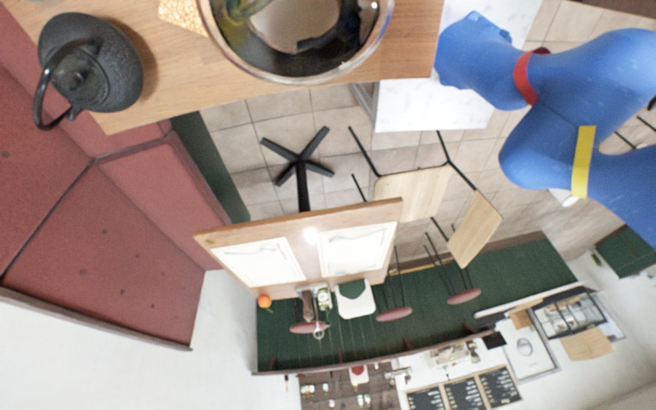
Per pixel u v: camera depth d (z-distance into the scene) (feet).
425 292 8.557
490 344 7.427
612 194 0.696
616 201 0.692
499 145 5.034
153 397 3.047
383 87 1.799
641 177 0.597
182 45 1.060
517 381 11.390
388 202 2.382
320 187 5.592
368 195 6.009
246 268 3.107
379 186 3.571
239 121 4.014
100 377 2.330
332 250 2.953
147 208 3.334
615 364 10.677
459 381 12.027
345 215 2.424
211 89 1.284
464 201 6.711
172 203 3.327
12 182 1.623
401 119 2.057
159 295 3.518
